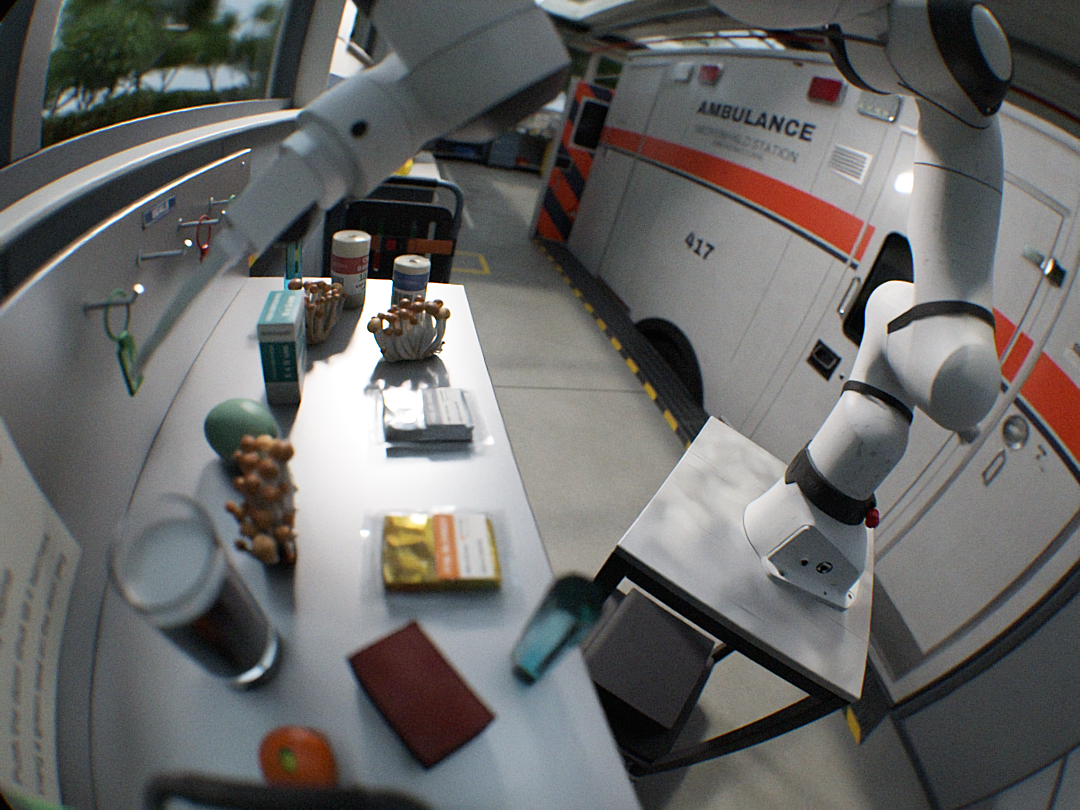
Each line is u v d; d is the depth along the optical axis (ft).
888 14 0.516
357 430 1.277
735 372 6.912
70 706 0.258
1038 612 1.801
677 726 2.514
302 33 2.339
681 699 2.415
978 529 2.916
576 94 10.523
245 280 1.779
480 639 0.881
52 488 0.417
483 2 0.510
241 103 1.797
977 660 2.370
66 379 0.484
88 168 0.580
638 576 1.557
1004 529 2.584
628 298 10.085
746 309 6.631
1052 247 1.880
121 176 0.608
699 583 1.480
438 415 1.336
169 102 11.393
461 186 18.125
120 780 0.248
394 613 0.868
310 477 1.083
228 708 0.538
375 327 1.471
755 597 1.473
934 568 3.390
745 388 6.694
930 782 2.159
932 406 0.937
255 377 1.310
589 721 0.775
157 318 0.925
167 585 0.413
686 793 2.545
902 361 1.087
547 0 16.285
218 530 0.845
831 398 5.101
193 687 0.530
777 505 1.640
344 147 0.725
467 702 0.621
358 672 0.600
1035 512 2.225
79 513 0.510
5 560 0.217
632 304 9.926
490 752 0.672
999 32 0.260
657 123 8.598
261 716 0.562
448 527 1.024
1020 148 1.884
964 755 1.929
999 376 0.777
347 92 0.684
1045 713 1.158
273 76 2.519
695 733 3.061
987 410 0.818
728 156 6.659
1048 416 2.165
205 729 0.474
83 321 0.533
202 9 15.755
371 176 0.811
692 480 1.947
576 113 10.929
